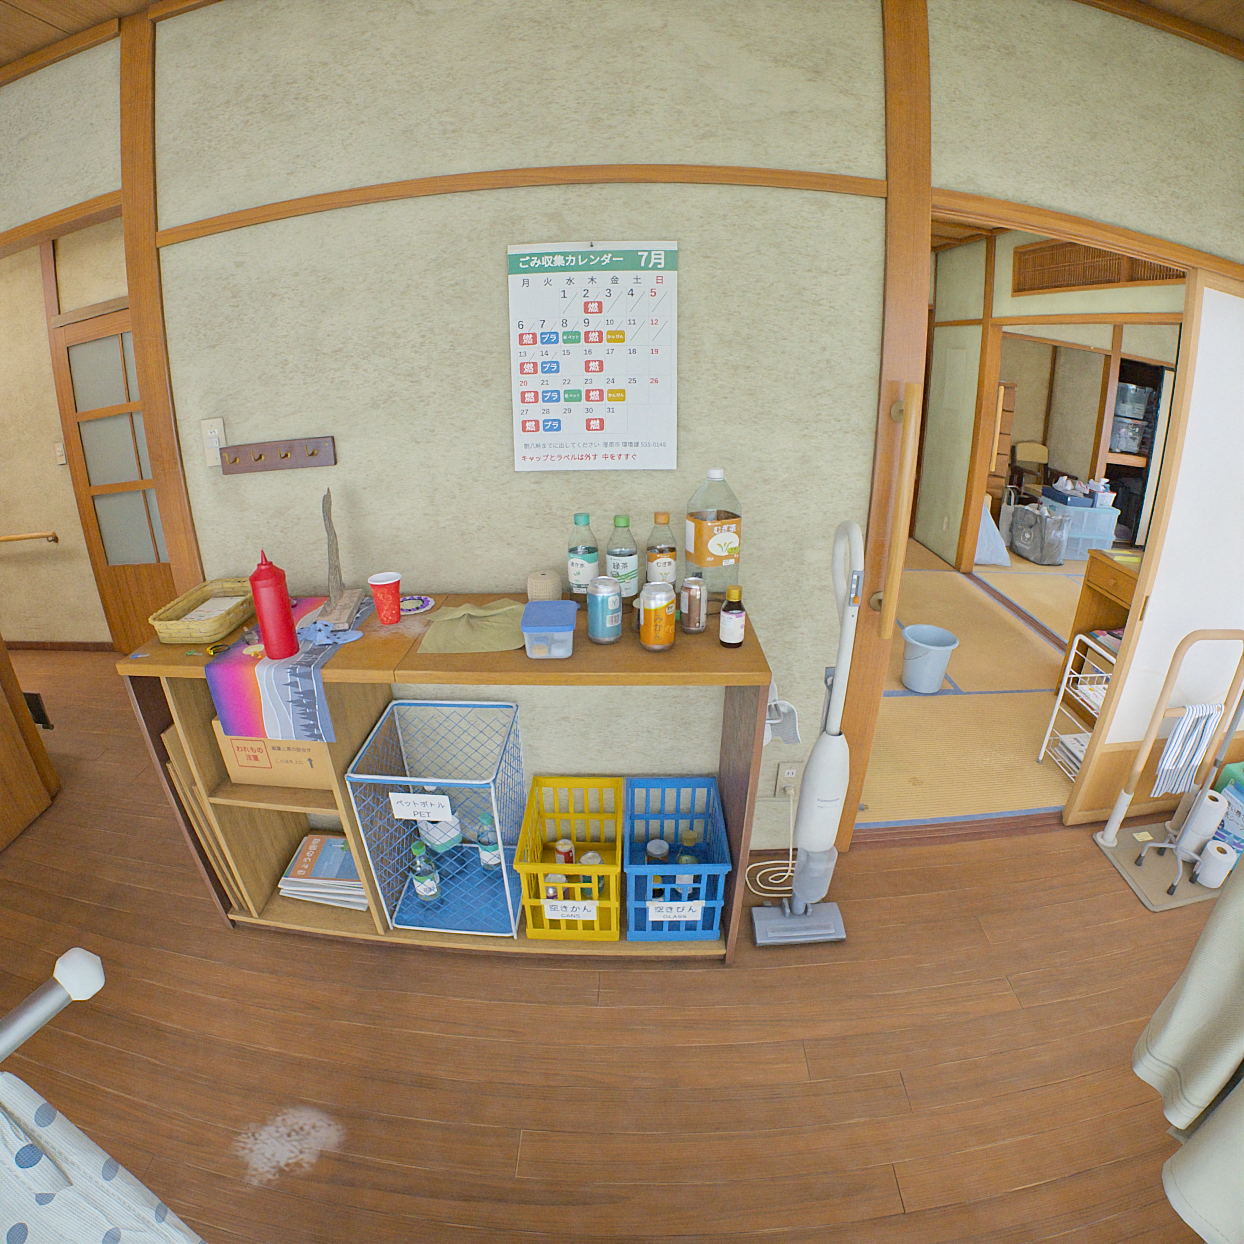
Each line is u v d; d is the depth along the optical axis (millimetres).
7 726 1864
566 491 1573
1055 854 1880
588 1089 1276
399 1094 1235
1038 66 1080
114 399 2796
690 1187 1050
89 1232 152
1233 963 291
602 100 1195
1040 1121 1068
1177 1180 275
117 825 2012
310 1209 948
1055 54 1060
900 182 1230
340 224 1308
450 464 1549
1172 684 1621
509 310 1394
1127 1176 892
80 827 1972
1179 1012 322
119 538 3115
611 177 1260
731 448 1521
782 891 1859
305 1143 1086
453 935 1635
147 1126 1037
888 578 1546
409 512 1599
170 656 1315
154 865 1848
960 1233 880
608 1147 1141
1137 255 1308
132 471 2959
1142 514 5399
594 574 1516
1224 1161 245
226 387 1463
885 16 1060
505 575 1663
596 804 1951
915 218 1262
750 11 1090
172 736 1433
